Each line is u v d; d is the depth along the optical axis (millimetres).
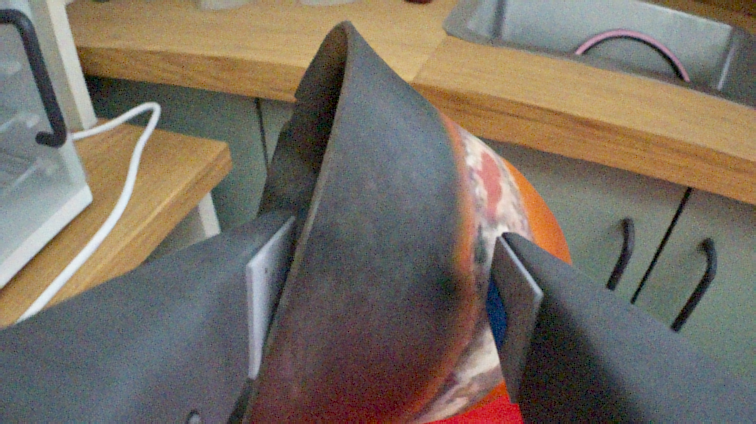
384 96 102
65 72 422
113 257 329
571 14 687
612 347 52
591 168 377
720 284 393
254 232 86
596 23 680
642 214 384
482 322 111
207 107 482
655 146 323
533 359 71
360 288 90
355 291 90
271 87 413
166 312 52
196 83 439
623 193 379
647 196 372
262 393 83
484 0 564
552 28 712
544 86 365
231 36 448
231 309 66
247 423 86
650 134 319
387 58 399
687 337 446
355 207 88
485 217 113
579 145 347
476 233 110
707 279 353
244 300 72
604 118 328
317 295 84
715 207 352
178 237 520
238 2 547
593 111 336
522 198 127
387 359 100
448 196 107
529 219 125
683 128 324
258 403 84
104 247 334
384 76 108
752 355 427
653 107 348
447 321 106
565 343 59
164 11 537
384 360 100
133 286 57
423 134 109
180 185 393
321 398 95
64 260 322
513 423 349
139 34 472
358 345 94
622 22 662
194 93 476
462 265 106
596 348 53
